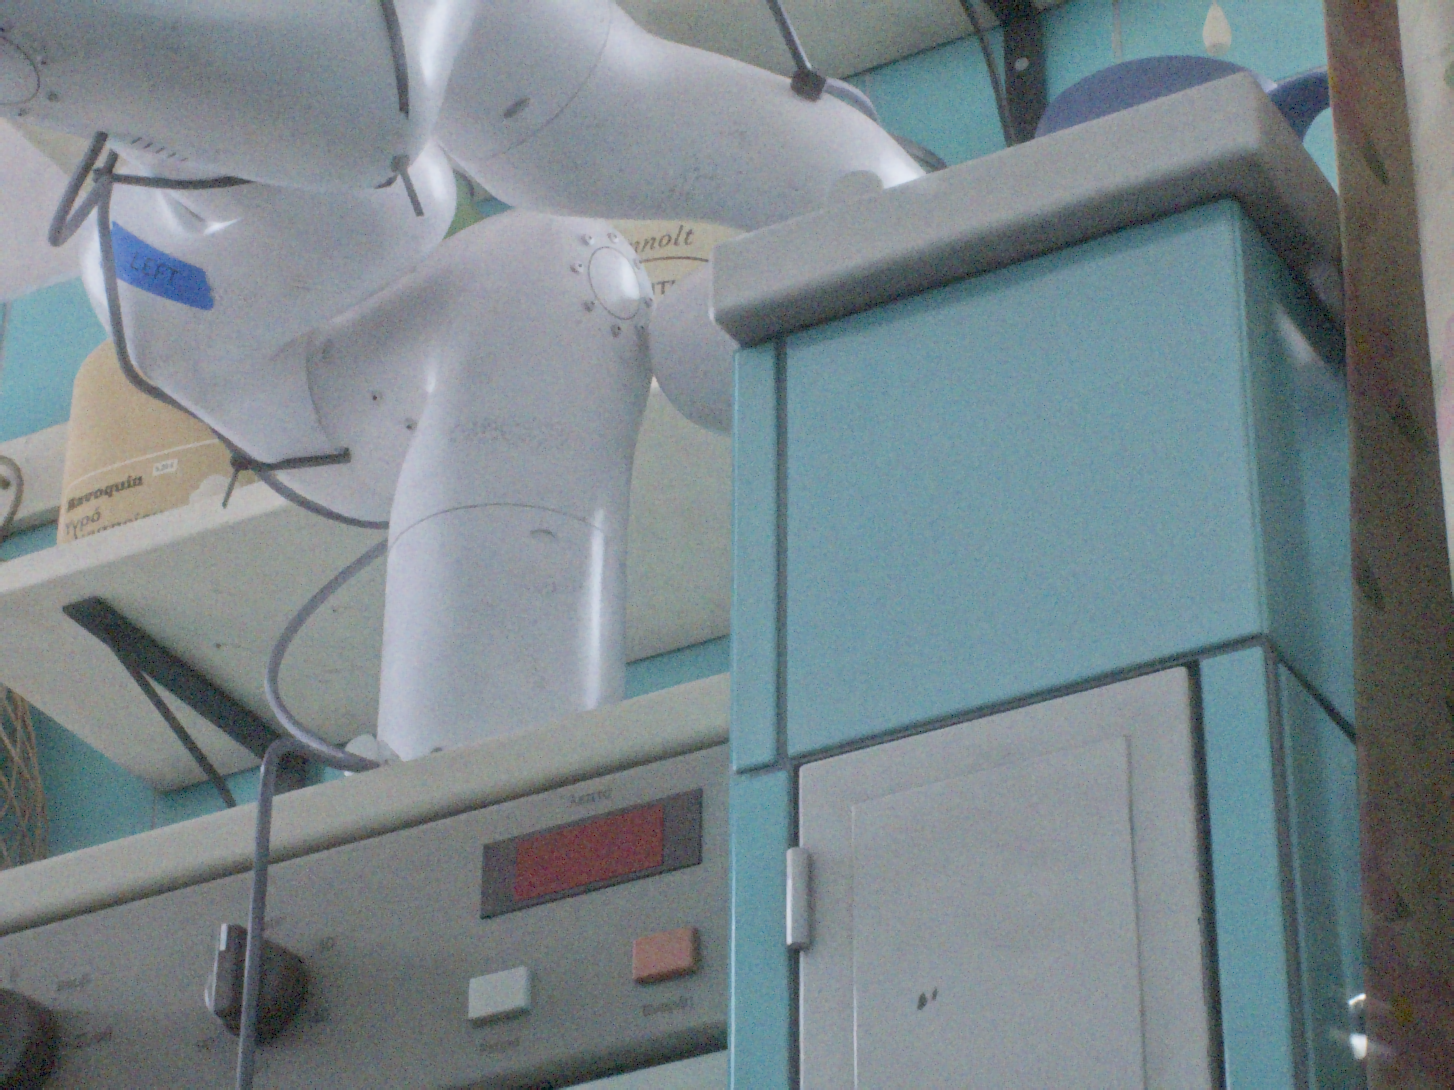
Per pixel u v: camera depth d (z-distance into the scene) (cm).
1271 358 119.5
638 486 202.5
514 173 152.8
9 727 239.3
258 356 165.6
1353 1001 111.1
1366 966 111.7
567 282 163.4
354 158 144.1
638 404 165.5
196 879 143.3
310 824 141.4
